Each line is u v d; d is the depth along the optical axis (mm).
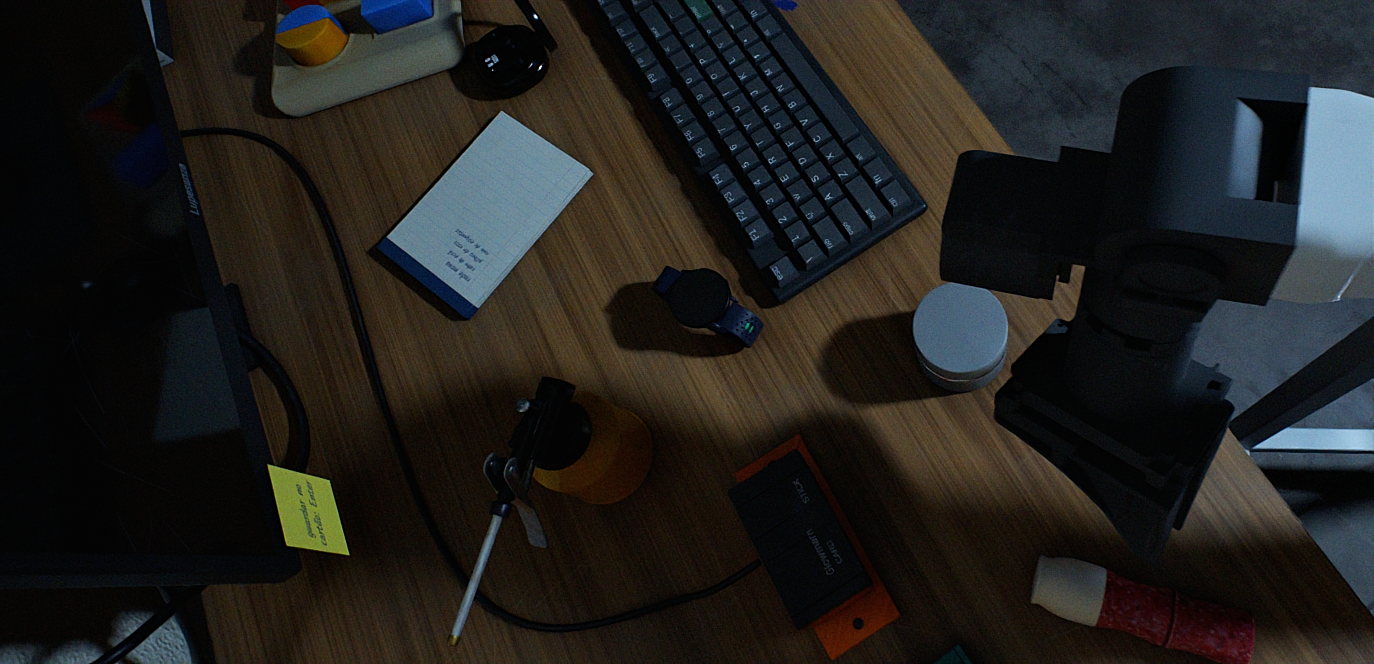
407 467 634
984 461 592
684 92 718
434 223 704
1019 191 371
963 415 606
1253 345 1332
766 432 617
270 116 775
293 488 494
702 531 596
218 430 470
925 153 686
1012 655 546
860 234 648
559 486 554
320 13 760
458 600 597
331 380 671
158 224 520
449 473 632
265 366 682
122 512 391
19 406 375
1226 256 300
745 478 601
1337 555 1211
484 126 744
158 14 821
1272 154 309
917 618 560
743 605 575
